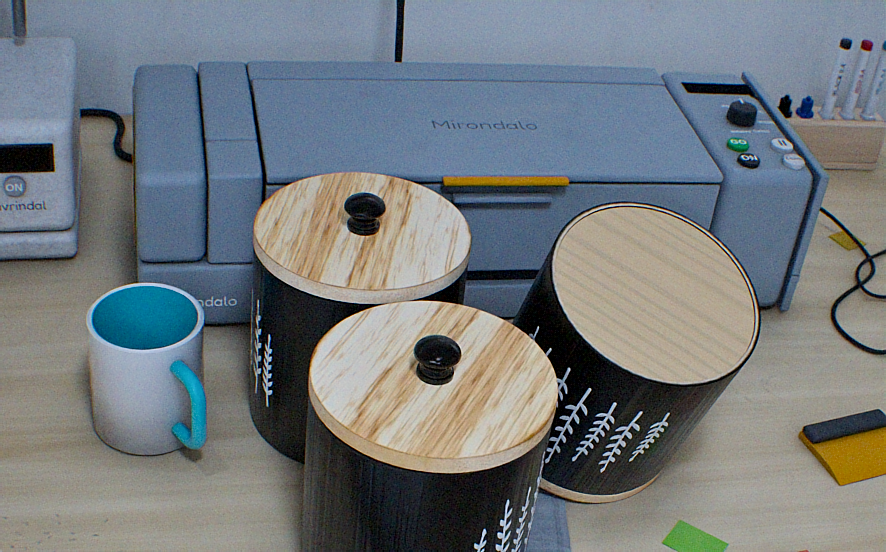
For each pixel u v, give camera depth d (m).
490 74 1.189
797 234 1.170
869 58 1.511
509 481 0.812
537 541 0.963
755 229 1.152
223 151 1.032
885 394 1.154
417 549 0.822
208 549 0.916
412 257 0.926
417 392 0.817
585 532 0.978
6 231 1.109
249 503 0.954
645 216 0.944
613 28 1.418
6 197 1.083
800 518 1.020
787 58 1.488
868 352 1.198
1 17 1.257
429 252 0.934
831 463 1.064
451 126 1.107
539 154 1.091
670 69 1.466
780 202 1.139
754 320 0.923
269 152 1.039
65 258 1.145
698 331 0.902
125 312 0.980
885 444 1.092
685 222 0.952
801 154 1.163
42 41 1.159
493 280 1.136
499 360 0.852
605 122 1.149
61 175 1.084
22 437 0.972
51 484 0.940
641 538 0.981
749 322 0.920
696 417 0.930
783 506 1.028
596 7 1.398
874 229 1.367
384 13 1.350
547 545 0.961
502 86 1.174
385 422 0.793
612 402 0.892
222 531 0.930
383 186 0.992
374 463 0.787
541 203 1.087
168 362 0.927
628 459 0.948
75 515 0.921
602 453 0.940
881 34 1.493
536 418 0.815
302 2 1.323
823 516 1.025
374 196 0.935
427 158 1.062
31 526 0.908
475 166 1.063
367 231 0.937
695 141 1.145
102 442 0.980
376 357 0.838
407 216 0.965
